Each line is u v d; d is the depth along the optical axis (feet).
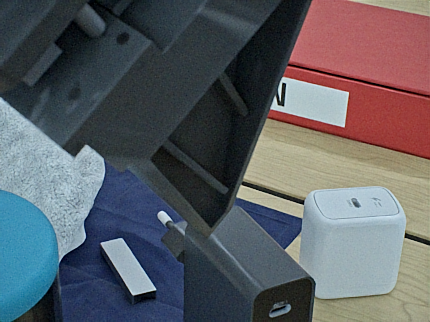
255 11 0.625
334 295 1.574
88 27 0.577
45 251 1.050
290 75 2.069
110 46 0.582
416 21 2.647
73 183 1.614
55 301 1.078
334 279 1.556
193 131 0.768
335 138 2.087
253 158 1.997
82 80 0.580
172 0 0.599
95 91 0.572
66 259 1.656
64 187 1.610
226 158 0.818
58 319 1.100
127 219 1.772
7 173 1.697
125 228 1.747
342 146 2.056
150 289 1.555
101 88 0.571
